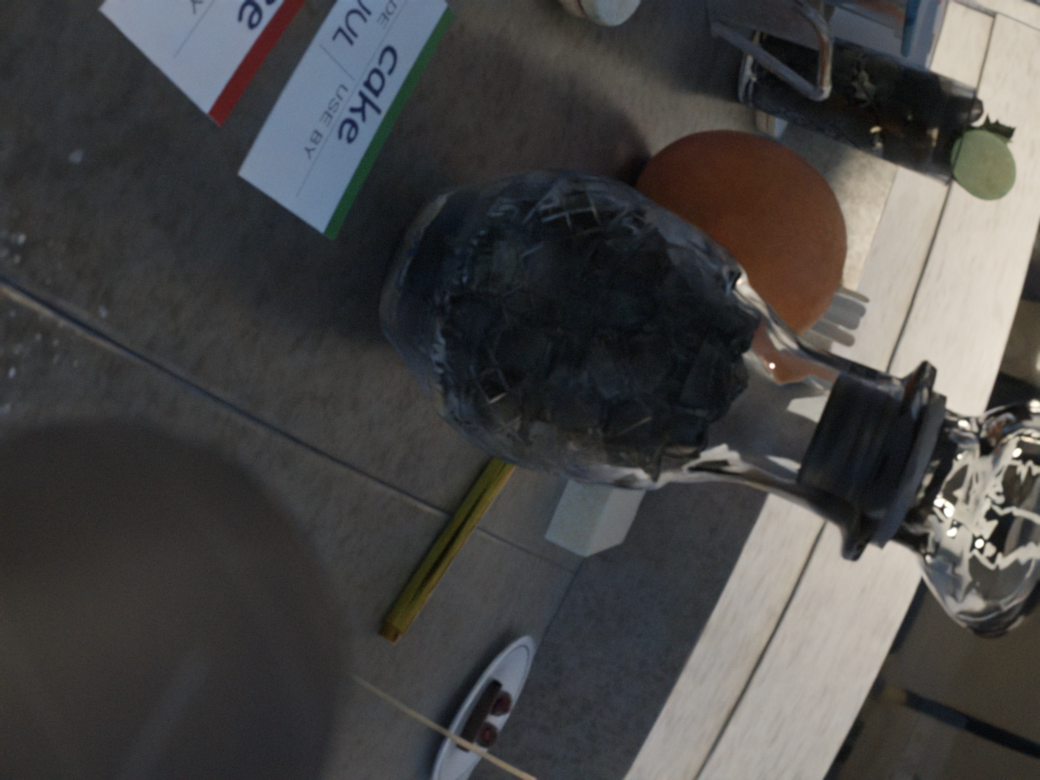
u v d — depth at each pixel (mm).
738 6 399
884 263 801
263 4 167
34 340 149
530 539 496
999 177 464
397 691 402
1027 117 794
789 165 373
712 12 414
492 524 428
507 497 432
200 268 186
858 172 670
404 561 351
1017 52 817
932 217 802
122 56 141
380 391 282
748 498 619
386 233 249
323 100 199
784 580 742
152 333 180
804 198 367
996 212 776
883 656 690
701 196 367
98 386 170
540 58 286
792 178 369
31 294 147
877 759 689
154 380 186
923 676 701
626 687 599
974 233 776
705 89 462
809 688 698
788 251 362
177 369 192
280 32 175
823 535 734
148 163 159
